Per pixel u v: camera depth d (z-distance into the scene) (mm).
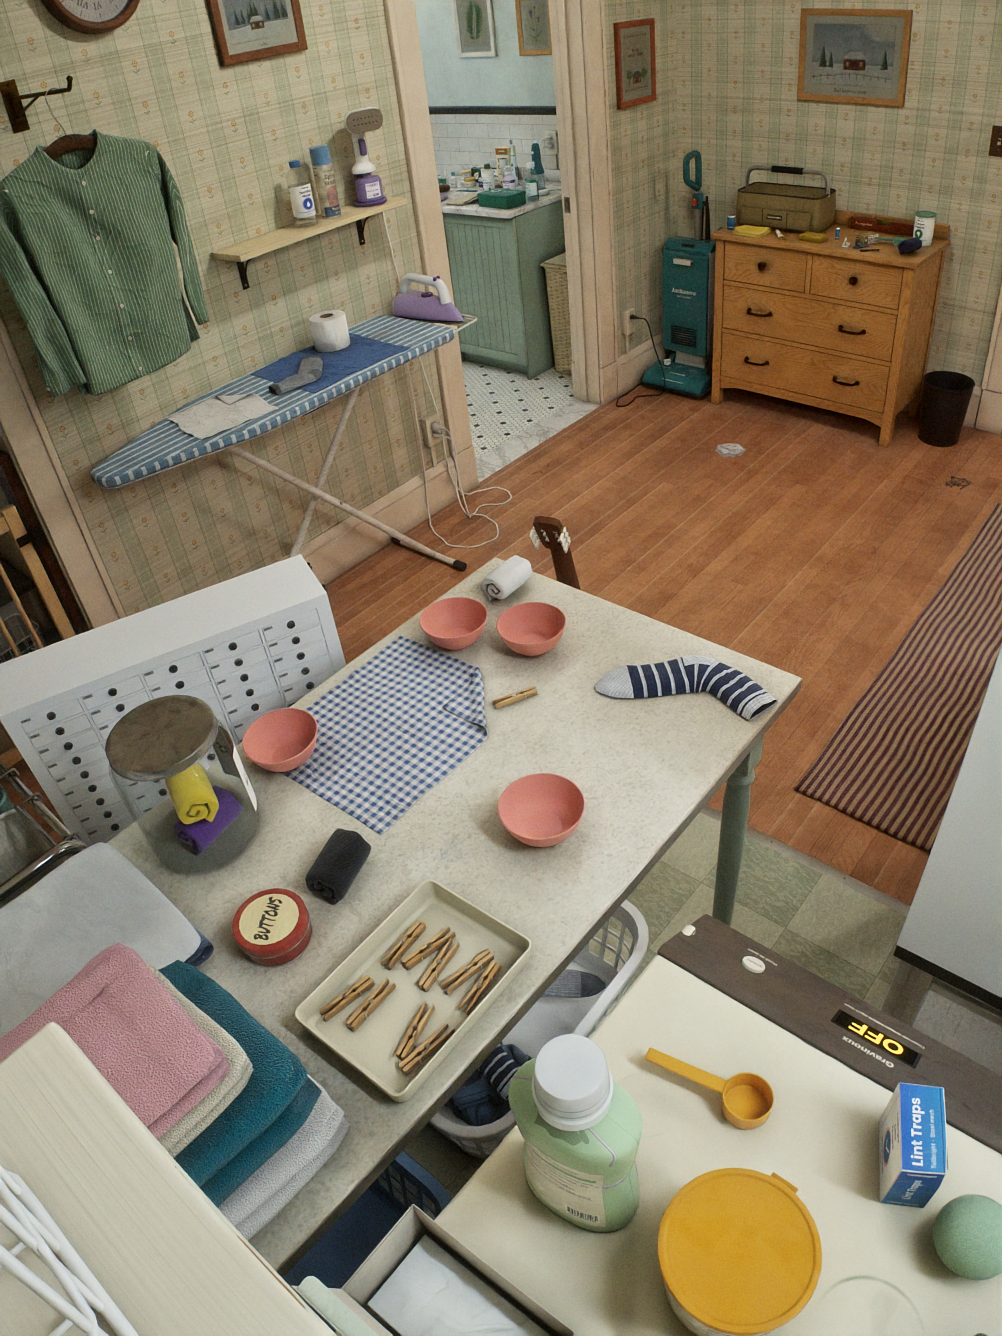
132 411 2498
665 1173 788
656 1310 698
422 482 3516
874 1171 764
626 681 1409
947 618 2815
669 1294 664
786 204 3550
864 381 3628
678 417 4110
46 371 2040
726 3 3455
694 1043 884
